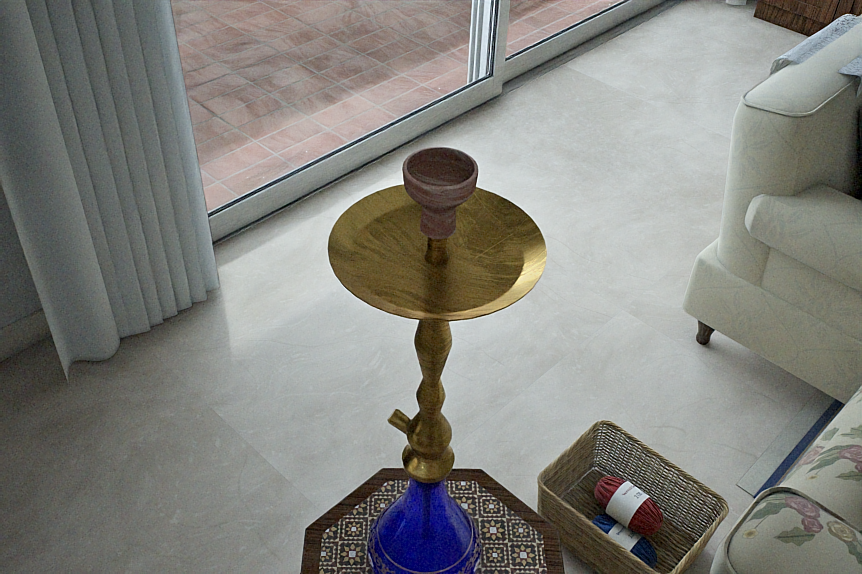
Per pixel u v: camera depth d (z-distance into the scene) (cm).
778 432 216.1
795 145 186.6
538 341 237.4
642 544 182.0
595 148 310.3
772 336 212.8
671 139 316.2
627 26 384.1
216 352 231.1
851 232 186.1
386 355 232.0
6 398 217.4
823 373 207.3
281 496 198.2
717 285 217.6
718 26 387.5
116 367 226.1
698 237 273.7
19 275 219.0
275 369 227.1
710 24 388.8
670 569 186.5
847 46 206.2
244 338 235.2
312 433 211.8
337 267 85.3
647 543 182.7
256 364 228.2
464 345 235.5
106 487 198.7
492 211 93.9
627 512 181.5
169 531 190.7
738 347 237.8
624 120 325.2
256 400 219.1
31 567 183.4
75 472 201.5
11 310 222.3
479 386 224.7
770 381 228.8
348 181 291.0
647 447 191.4
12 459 203.7
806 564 109.6
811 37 211.6
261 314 242.3
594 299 250.7
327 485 200.7
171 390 220.8
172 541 188.9
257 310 243.5
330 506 196.6
